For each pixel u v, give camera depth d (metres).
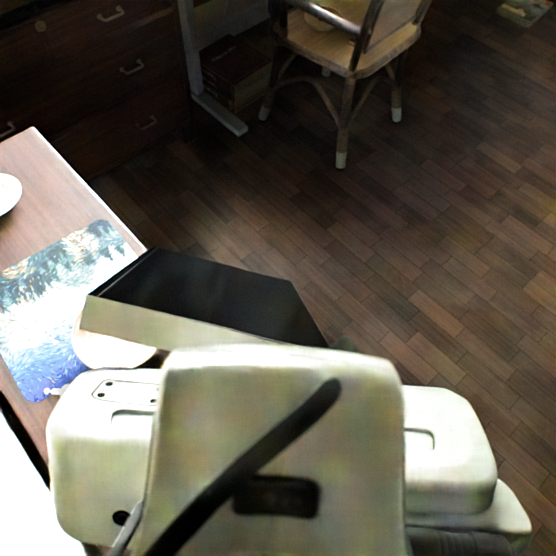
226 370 0.118
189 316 0.265
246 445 0.116
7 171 0.948
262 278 0.450
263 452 0.107
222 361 0.120
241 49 2.245
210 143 2.127
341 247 1.844
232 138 2.146
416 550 0.169
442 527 0.179
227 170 2.044
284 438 0.108
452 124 2.220
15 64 1.394
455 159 2.102
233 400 0.116
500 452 1.456
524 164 2.094
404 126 2.207
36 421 0.695
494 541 0.172
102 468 0.182
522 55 2.508
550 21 2.677
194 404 0.116
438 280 1.774
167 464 0.117
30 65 1.426
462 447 0.201
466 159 2.103
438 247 1.853
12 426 0.717
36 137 0.999
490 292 1.751
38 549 0.488
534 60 2.487
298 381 0.117
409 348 1.630
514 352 1.629
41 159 0.966
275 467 0.116
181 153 2.092
